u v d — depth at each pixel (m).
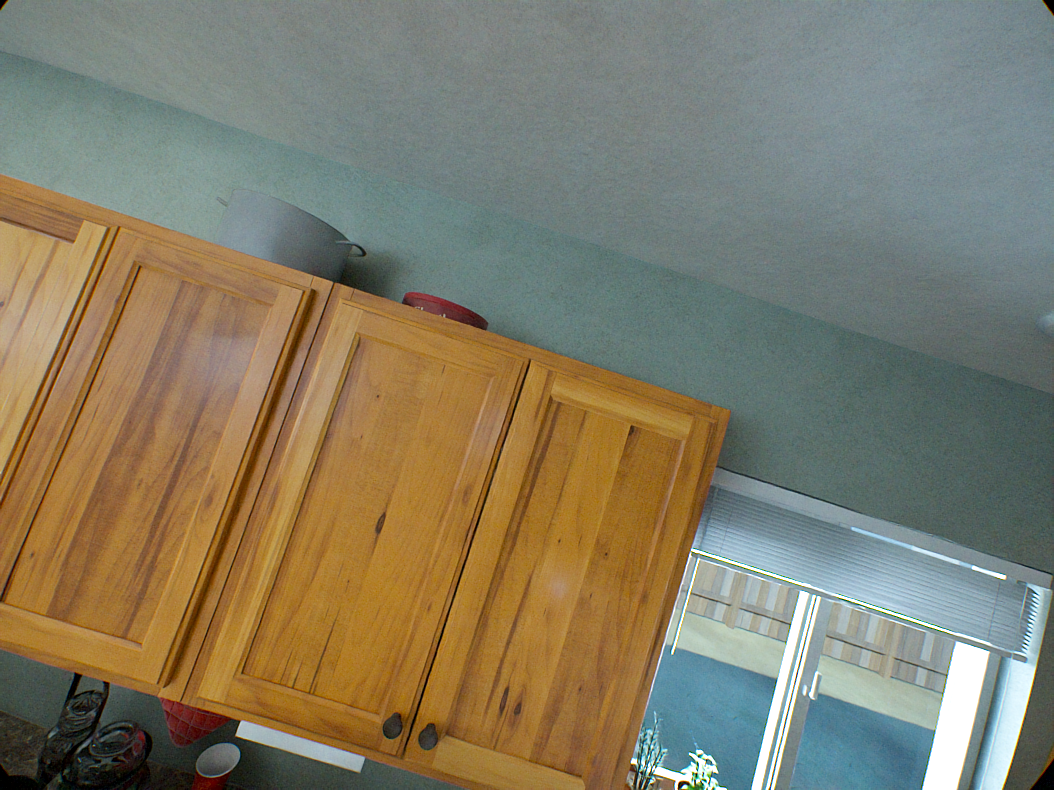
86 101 1.039
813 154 0.584
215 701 0.658
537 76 0.601
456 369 0.713
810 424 1.057
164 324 0.698
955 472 1.063
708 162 0.661
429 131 0.811
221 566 0.688
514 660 0.684
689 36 0.479
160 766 0.935
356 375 0.705
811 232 0.749
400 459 0.699
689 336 1.059
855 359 1.073
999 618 1.056
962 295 0.795
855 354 1.074
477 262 1.051
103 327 0.687
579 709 0.682
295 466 0.684
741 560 1.048
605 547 0.702
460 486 0.692
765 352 1.065
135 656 0.654
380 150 0.937
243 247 0.762
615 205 0.864
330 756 0.851
